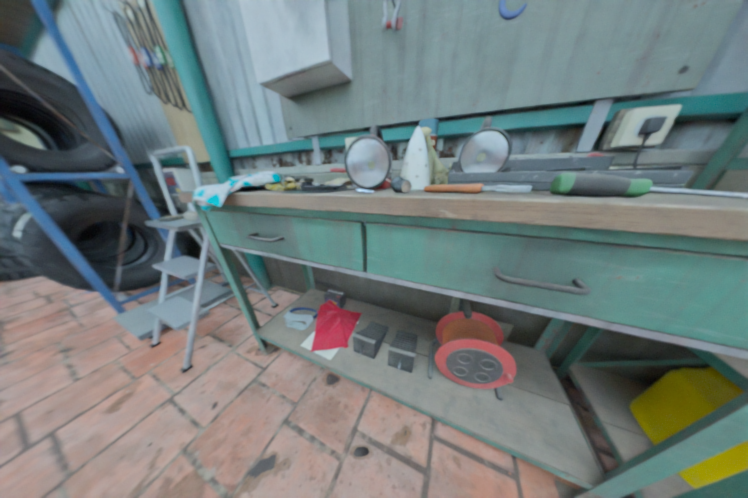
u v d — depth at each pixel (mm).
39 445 629
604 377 707
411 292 1029
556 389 636
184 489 539
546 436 520
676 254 213
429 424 679
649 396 554
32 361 939
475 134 386
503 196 266
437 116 630
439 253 337
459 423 555
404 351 682
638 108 451
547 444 504
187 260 999
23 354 980
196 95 939
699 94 455
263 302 1383
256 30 612
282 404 749
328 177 930
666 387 517
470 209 264
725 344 227
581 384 685
